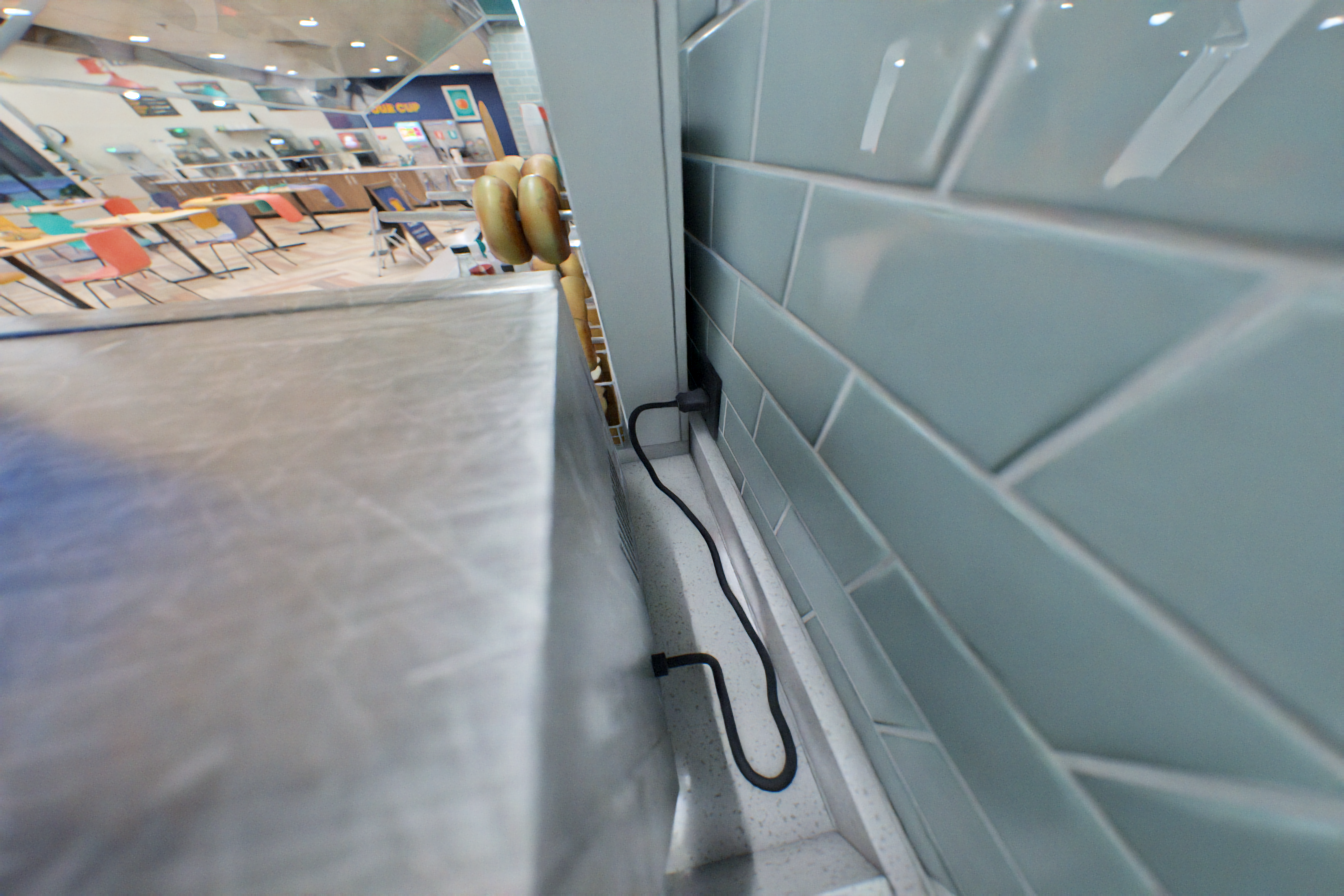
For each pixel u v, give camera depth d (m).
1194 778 0.080
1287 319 0.056
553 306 0.217
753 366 0.282
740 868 0.243
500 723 0.064
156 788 0.059
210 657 0.074
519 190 0.317
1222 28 0.055
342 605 0.081
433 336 0.190
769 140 0.187
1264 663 0.066
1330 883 0.064
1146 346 0.071
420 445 0.123
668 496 0.510
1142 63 0.064
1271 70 0.052
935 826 0.181
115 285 4.183
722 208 0.270
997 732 0.129
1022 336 0.092
